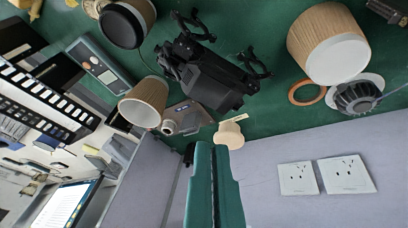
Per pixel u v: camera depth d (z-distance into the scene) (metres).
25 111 0.647
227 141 0.506
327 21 0.240
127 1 0.251
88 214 0.979
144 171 0.577
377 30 0.287
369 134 0.404
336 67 0.238
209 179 0.105
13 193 1.417
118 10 0.227
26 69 0.500
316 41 0.236
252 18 0.301
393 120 0.395
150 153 0.618
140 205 0.532
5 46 0.338
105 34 0.253
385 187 0.332
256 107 0.464
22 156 1.148
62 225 0.739
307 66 0.250
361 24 0.284
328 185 0.378
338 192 0.361
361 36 0.216
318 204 0.374
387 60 0.321
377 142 0.385
